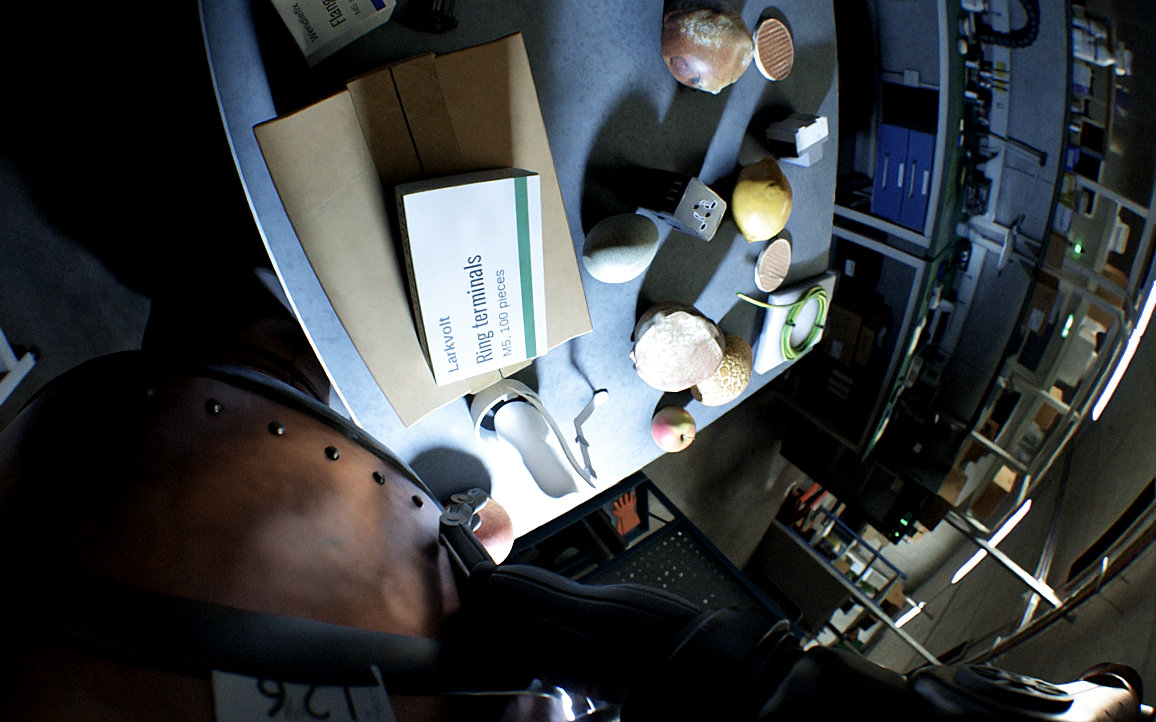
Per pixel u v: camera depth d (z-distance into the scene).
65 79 0.312
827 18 0.409
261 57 0.186
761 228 0.425
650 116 0.361
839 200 2.012
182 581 0.058
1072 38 0.423
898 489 1.896
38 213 0.393
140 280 0.664
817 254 0.622
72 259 0.510
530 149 0.215
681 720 0.073
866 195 1.932
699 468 2.421
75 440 0.064
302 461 0.136
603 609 0.115
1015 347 1.255
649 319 0.434
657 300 0.472
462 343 0.208
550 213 0.239
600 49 0.307
